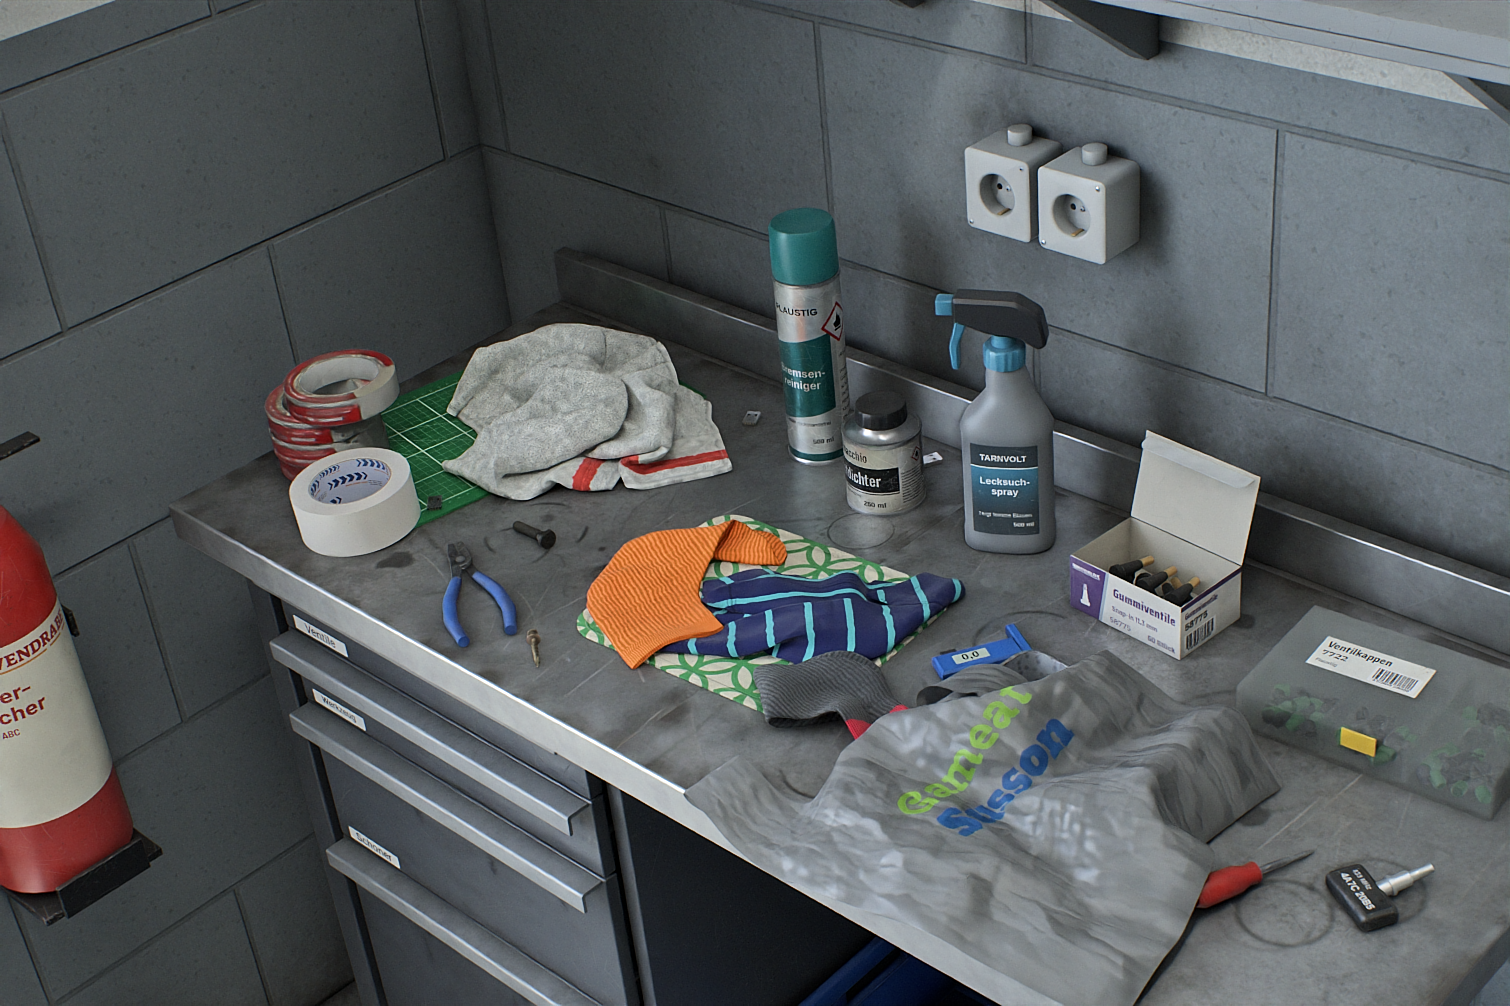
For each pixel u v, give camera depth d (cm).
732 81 211.5
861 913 158.0
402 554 200.4
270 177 226.4
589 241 240.3
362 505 198.9
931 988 236.8
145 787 240.7
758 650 179.8
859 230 208.7
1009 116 188.5
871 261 209.6
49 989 239.9
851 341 217.2
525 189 244.2
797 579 187.8
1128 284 188.0
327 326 238.5
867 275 210.9
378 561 199.8
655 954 199.8
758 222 218.6
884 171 202.5
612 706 177.8
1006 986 149.3
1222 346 183.9
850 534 196.6
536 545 199.7
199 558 235.8
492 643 187.0
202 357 227.5
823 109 204.4
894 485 196.6
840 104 202.5
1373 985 144.3
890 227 205.5
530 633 186.3
